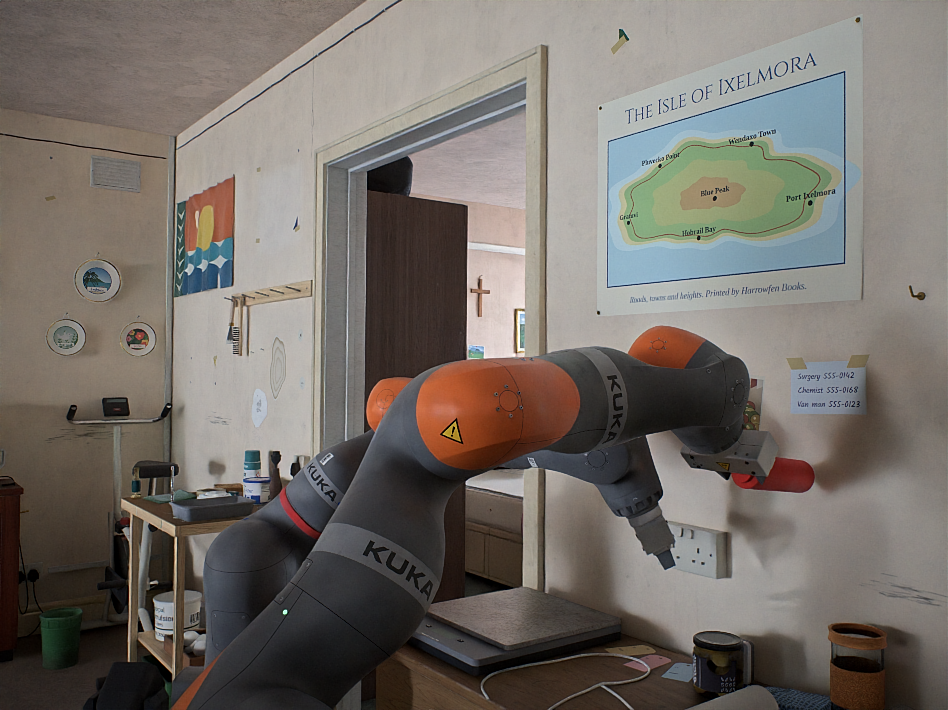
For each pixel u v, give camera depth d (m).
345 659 0.832
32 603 4.109
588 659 1.642
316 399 3.050
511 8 2.199
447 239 3.574
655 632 1.762
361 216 3.130
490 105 2.334
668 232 1.755
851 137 1.434
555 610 1.815
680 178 1.732
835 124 1.458
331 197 3.059
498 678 1.538
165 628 3.237
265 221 3.511
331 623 0.811
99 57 3.381
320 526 1.611
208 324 4.058
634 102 1.840
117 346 4.354
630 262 1.840
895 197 1.371
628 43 1.859
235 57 3.369
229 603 1.534
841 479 1.437
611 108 1.896
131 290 4.398
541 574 2.045
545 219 2.069
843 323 1.440
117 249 4.360
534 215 2.082
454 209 3.597
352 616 0.812
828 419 1.458
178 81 3.659
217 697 0.772
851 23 1.438
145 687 2.582
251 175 3.647
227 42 3.213
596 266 1.926
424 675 1.600
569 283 1.998
